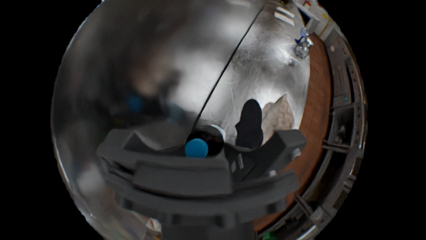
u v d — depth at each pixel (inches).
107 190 2.08
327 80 32.01
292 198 34.03
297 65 8.80
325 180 20.35
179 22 2.44
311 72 36.30
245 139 9.24
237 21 6.09
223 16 4.15
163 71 3.48
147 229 12.31
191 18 2.69
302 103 8.64
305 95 8.54
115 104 2.15
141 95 3.07
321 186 20.77
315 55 34.20
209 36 4.61
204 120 10.76
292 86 9.00
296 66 8.85
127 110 2.73
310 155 34.79
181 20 2.42
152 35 2.02
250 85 10.05
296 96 8.86
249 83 10.08
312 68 35.92
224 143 5.65
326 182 19.54
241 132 9.69
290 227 20.15
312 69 35.96
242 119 9.67
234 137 10.08
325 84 32.91
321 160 31.55
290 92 9.05
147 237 12.68
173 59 3.56
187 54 4.13
